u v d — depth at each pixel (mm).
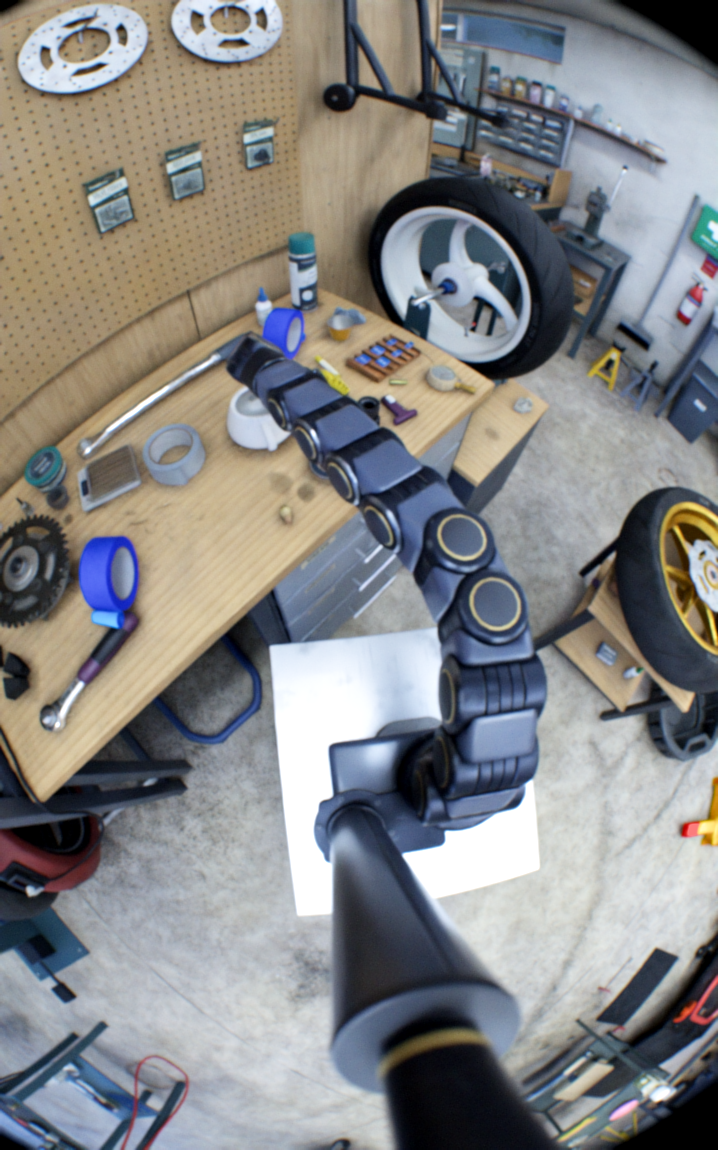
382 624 1546
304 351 882
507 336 942
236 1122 566
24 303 514
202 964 1038
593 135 1043
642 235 1415
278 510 719
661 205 1129
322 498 726
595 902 1054
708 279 1252
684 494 916
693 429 1826
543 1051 711
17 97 164
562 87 835
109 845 1225
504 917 1086
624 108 694
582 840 1178
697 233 1031
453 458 1033
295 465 755
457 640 286
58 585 594
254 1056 827
